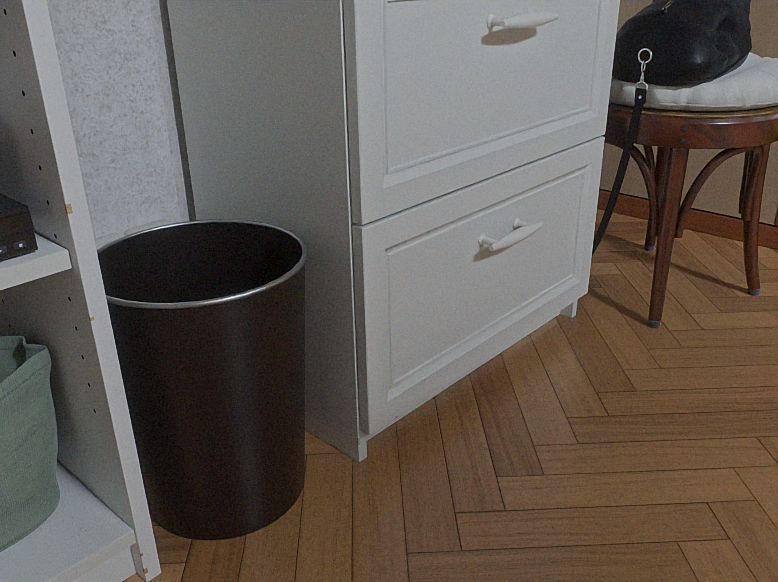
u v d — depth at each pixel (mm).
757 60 1364
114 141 981
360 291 884
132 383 779
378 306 906
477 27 909
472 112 951
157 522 904
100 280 672
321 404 1019
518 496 936
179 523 866
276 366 805
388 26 795
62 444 865
